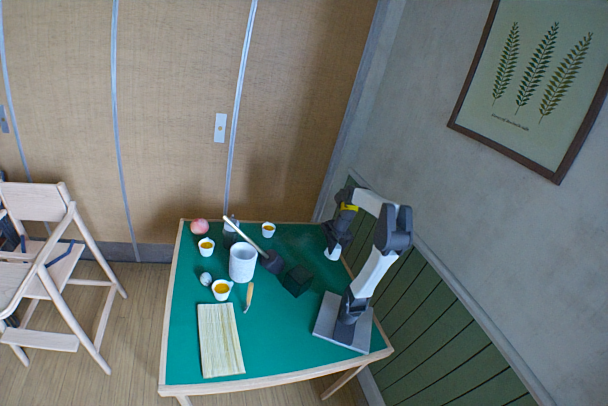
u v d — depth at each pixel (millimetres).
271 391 1082
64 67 771
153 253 1521
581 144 385
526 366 465
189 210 1417
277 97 1179
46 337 690
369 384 1122
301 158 1425
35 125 848
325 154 1453
